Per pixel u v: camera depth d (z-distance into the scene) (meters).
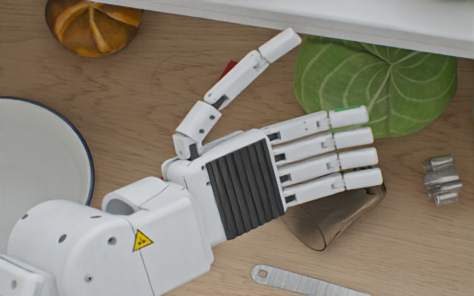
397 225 1.202
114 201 0.846
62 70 1.267
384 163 1.225
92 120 1.247
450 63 1.154
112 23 1.236
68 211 0.800
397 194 1.213
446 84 1.151
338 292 1.176
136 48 1.275
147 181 0.832
